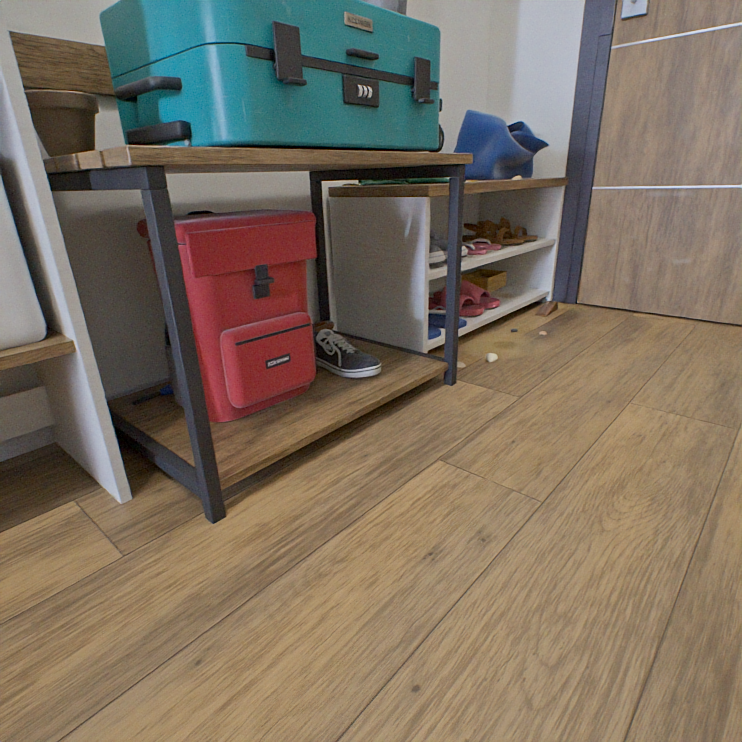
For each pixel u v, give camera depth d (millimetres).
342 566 640
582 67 1605
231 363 829
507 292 1864
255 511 752
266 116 642
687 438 915
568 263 1828
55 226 624
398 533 696
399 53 797
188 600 596
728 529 682
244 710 469
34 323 661
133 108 746
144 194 557
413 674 498
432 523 713
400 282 1279
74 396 770
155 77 630
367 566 638
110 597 604
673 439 913
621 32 1507
